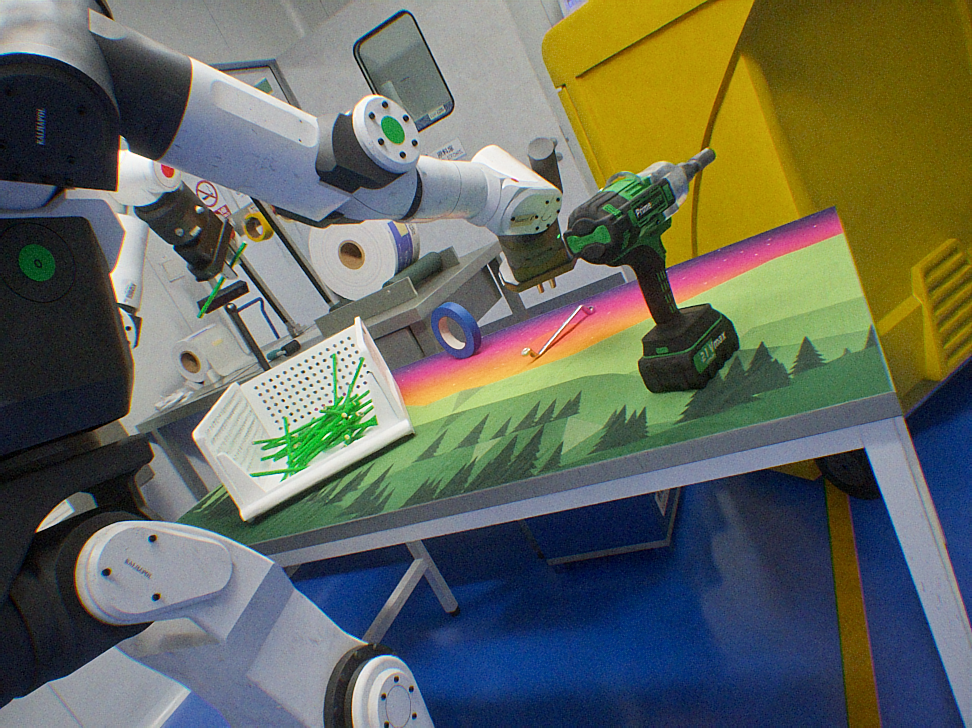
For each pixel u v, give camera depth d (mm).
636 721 1362
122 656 2204
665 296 816
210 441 1122
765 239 1235
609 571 1846
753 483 1898
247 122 566
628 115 1623
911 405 1625
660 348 821
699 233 1660
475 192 781
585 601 1779
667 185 799
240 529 1143
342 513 988
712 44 1326
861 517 1579
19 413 533
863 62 1473
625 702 1418
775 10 1362
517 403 1063
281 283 4908
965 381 1855
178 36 3210
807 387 692
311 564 2821
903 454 643
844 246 1010
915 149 1560
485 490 835
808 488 1765
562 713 1471
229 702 730
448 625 1970
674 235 1711
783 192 1394
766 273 1065
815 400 662
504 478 837
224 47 3454
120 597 563
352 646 810
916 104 1552
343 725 744
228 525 1196
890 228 1541
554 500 816
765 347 824
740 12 1241
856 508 1614
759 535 1691
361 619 2230
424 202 721
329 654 777
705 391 793
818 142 1432
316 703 740
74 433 635
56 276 569
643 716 1365
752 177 1439
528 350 1211
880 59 1494
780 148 1362
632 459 741
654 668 1465
